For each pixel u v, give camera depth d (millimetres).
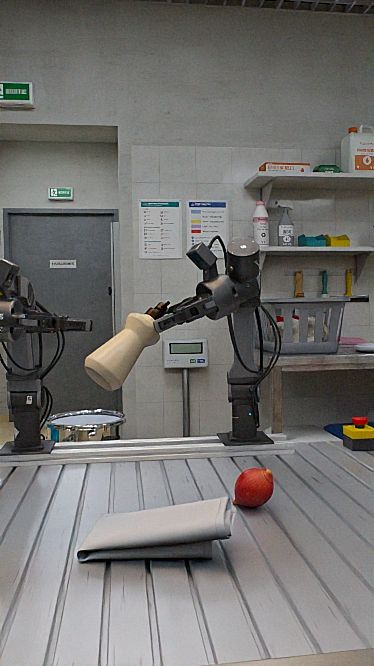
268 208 3234
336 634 670
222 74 3162
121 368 929
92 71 3068
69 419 2824
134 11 3082
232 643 656
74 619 711
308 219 3268
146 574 854
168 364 3111
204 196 3182
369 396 3370
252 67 3183
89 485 1245
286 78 3211
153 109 3121
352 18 3245
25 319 925
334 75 3247
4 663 623
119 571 839
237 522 1022
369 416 3376
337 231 3295
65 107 3059
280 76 3206
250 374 1477
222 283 1019
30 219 5718
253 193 3218
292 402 3309
